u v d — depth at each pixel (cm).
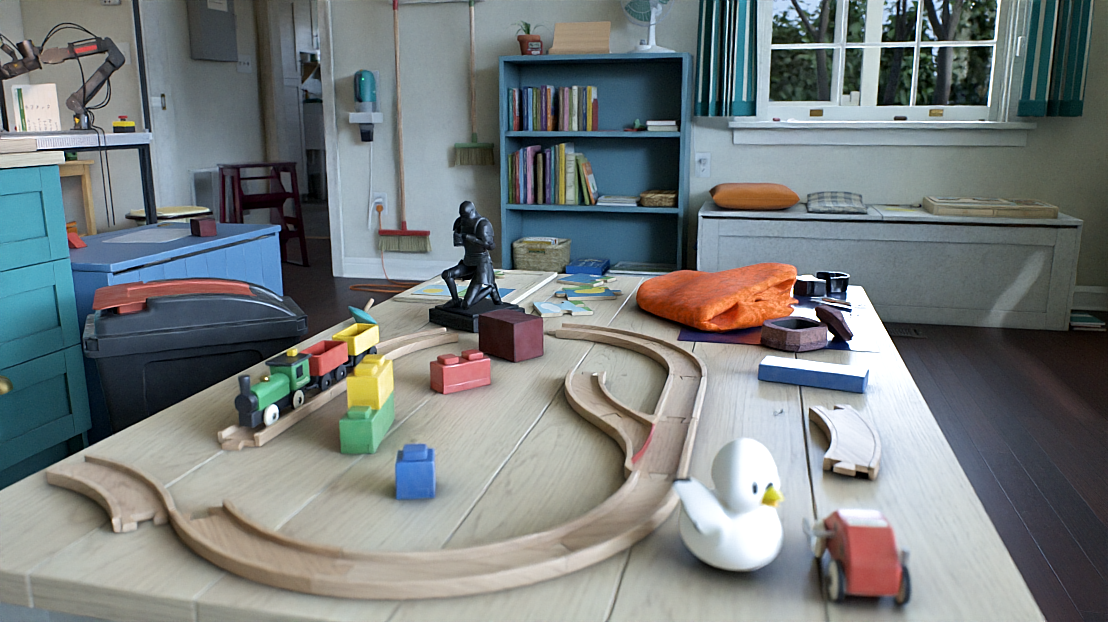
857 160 395.4
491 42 423.8
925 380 283.0
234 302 175.6
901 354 313.7
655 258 425.4
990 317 352.5
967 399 263.9
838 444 78.5
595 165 422.4
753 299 128.0
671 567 59.8
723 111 383.9
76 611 58.7
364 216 460.5
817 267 365.5
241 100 574.6
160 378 173.4
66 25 478.4
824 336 114.8
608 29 393.4
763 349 115.1
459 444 82.3
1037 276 345.5
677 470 74.6
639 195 420.5
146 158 403.1
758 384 100.2
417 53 433.9
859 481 73.6
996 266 348.4
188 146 524.0
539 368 106.9
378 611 54.6
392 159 449.6
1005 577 58.2
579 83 415.6
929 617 53.6
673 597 56.1
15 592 59.8
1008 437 232.7
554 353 113.6
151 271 229.7
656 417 86.0
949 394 268.7
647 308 134.9
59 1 476.2
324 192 885.3
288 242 596.4
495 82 427.7
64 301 208.4
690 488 57.9
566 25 397.7
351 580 56.0
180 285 185.6
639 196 420.6
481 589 56.6
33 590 59.3
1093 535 178.2
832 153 397.3
